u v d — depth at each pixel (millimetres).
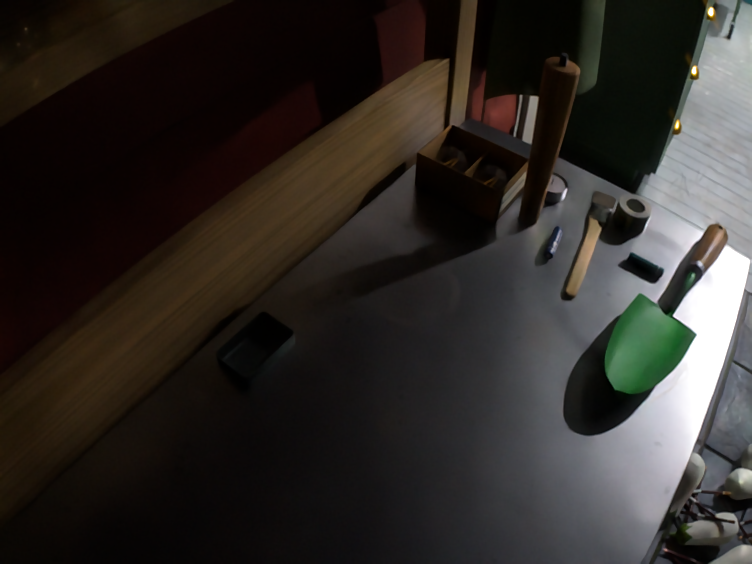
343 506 423
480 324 534
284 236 559
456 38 636
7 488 395
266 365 498
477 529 406
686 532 1022
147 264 440
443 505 420
